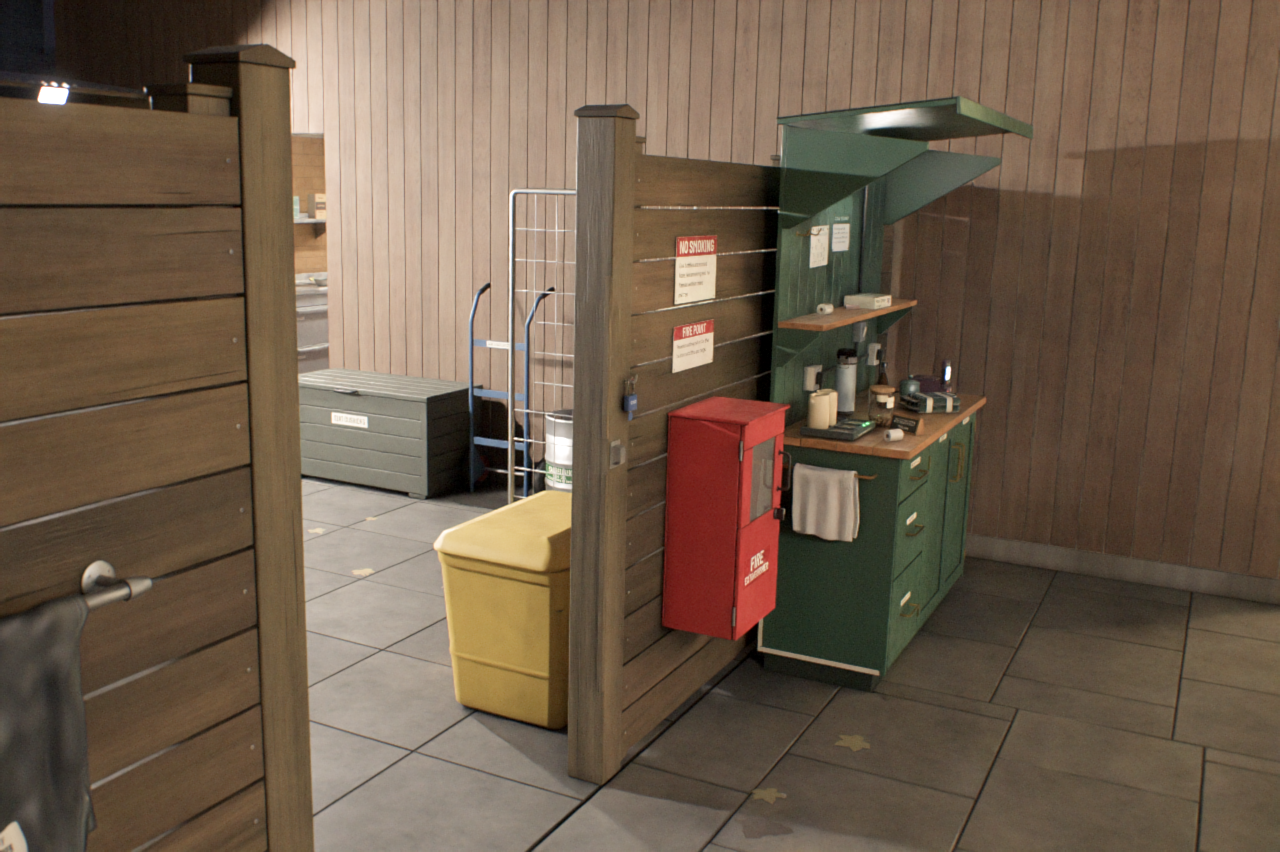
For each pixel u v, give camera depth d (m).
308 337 9.533
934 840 3.207
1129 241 5.244
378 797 3.350
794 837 3.208
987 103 5.427
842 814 3.334
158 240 1.828
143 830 1.925
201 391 1.940
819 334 4.028
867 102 5.679
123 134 1.748
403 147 6.964
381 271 7.185
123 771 1.883
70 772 1.665
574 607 3.394
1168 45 5.046
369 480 6.727
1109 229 5.275
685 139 6.140
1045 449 5.557
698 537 3.604
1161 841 3.223
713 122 6.055
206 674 2.017
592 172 3.144
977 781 3.544
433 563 5.470
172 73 7.719
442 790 3.401
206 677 2.018
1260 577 5.215
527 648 3.750
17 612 1.676
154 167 1.806
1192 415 5.239
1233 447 5.189
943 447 4.605
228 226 1.952
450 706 3.957
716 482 3.546
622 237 3.193
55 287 1.674
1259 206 4.986
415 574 5.307
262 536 2.096
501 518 3.935
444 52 6.729
